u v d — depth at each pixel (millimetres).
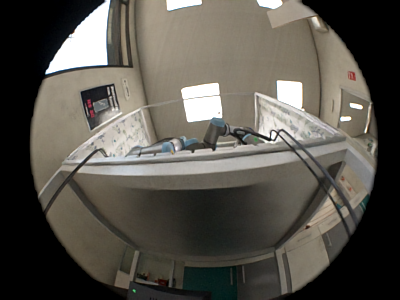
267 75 1865
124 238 587
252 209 341
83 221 578
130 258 922
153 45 1656
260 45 1597
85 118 820
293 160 207
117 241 882
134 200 345
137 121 1147
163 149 439
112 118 1245
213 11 1304
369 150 1206
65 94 526
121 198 350
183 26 1488
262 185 290
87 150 532
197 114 2241
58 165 478
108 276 434
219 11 1298
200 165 240
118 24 931
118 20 882
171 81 2006
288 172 217
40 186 236
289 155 223
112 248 756
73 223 455
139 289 147
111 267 567
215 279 580
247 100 2121
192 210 345
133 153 461
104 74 1021
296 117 547
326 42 907
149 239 540
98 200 392
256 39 1545
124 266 747
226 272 628
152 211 366
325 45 990
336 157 199
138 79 1840
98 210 452
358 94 702
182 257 662
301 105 2011
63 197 455
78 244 383
